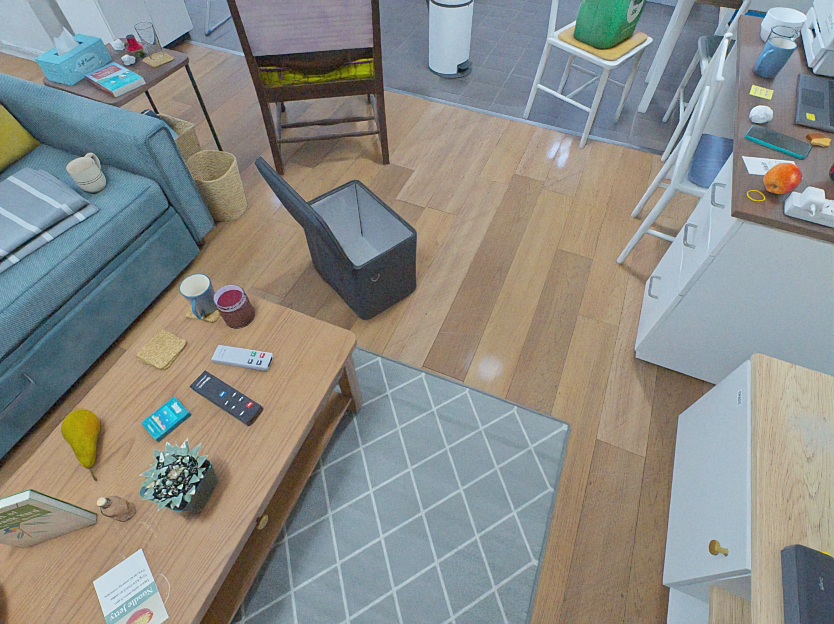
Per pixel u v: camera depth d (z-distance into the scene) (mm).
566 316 1809
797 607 787
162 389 1139
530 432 1524
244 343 1219
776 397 1068
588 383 1637
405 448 1490
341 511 1376
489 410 1568
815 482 955
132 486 1003
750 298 1277
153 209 1639
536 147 2459
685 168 1552
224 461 1036
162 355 1184
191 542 939
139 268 1660
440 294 1869
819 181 1157
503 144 2473
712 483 1116
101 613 867
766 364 1119
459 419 1548
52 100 1622
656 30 3290
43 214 1450
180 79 2849
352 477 1435
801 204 1049
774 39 1425
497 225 2107
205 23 3308
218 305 1170
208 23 3309
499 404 1582
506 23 3341
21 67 2922
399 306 1832
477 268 1952
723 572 953
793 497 937
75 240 1437
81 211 1480
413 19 3369
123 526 955
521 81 2861
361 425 1534
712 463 1149
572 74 2916
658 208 1703
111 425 1084
